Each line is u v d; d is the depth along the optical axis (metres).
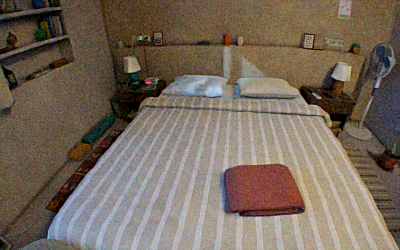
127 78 2.609
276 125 1.447
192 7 2.086
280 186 0.859
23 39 1.448
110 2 2.182
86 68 2.129
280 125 1.446
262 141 1.284
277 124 1.462
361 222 0.722
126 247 0.725
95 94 2.339
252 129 1.411
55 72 1.697
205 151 1.223
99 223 0.803
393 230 1.092
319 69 2.079
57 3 1.614
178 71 2.428
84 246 0.746
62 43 1.855
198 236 0.751
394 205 1.266
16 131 1.340
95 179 1.025
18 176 1.360
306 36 1.976
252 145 1.246
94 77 2.288
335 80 1.989
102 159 1.165
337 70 1.883
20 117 1.370
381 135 1.986
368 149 1.902
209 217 0.829
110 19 2.305
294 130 1.378
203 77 2.096
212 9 2.062
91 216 0.830
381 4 1.602
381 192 1.396
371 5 1.643
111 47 2.519
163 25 2.253
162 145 1.284
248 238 0.733
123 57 2.447
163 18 2.207
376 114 2.099
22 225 1.265
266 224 0.785
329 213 0.794
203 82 2.008
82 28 1.969
